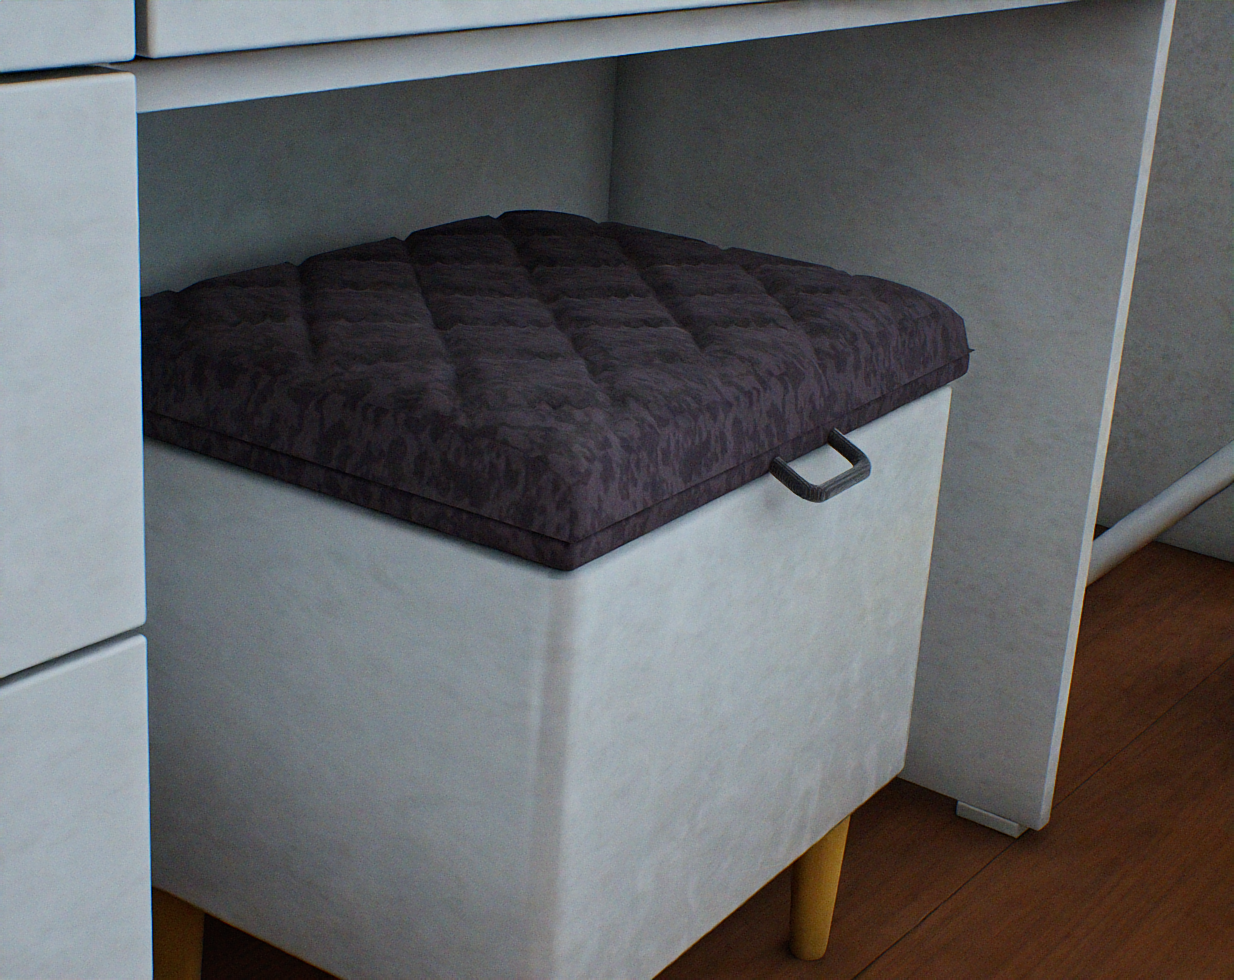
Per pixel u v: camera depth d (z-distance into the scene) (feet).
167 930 3.557
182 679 3.226
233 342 3.053
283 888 3.211
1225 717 5.311
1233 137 6.084
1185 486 5.274
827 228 4.552
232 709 3.174
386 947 3.103
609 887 3.028
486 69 2.349
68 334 1.850
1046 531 4.387
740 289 3.522
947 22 4.248
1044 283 4.251
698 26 2.681
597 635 2.812
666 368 3.016
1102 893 4.414
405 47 2.227
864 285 3.596
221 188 3.869
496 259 3.633
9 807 1.937
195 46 1.886
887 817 4.681
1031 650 4.481
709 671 3.139
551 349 3.062
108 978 2.111
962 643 4.589
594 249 3.729
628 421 2.825
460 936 3.001
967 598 4.553
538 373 2.931
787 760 3.480
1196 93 6.123
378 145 4.198
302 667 3.055
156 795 3.340
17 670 1.903
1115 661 5.614
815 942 4.074
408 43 2.230
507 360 3.001
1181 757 5.071
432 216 4.396
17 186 1.761
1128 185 4.084
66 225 1.816
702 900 3.322
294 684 3.075
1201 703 5.385
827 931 4.083
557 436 2.744
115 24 1.804
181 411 3.055
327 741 3.064
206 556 3.119
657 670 2.990
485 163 4.498
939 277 4.403
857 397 3.340
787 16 2.856
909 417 3.572
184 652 3.207
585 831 2.921
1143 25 3.987
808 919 4.052
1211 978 4.119
